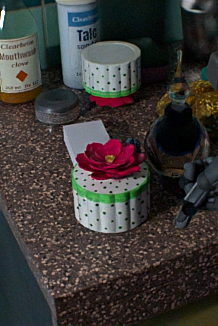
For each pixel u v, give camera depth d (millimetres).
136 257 592
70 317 573
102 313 588
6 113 834
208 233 616
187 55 963
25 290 736
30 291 701
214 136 759
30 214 652
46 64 947
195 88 781
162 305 620
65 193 680
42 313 664
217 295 670
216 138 763
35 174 713
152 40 943
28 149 757
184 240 609
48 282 567
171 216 641
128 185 605
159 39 1008
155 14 980
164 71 888
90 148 636
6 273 864
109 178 596
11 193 684
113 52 815
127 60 790
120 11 952
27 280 699
